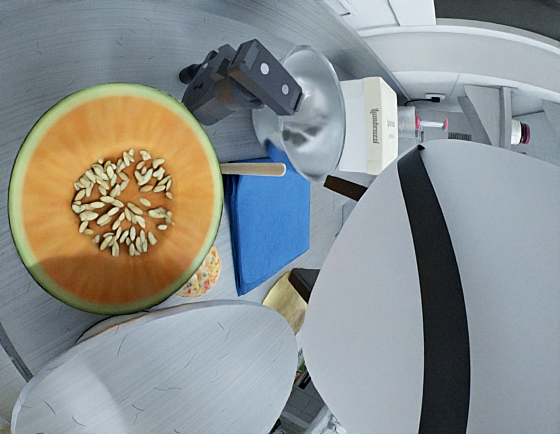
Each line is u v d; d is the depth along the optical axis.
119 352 0.071
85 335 0.129
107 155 0.098
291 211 0.370
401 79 0.562
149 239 0.130
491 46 0.283
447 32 0.344
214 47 0.198
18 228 0.058
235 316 0.132
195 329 0.107
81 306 0.091
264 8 0.183
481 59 0.322
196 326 0.107
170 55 0.163
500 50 0.270
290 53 0.186
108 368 0.065
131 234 0.119
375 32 0.449
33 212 0.065
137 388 0.077
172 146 0.129
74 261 0.088
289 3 0.175
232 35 0.211
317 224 0.467
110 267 0.107
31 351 0.084
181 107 0.127
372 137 0.435
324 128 0.322
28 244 0.063
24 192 0.059
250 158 0.283
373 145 0.440
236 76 0.096
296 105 0.126
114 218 0.110
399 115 0.649
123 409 0.068
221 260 0.272
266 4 0.175
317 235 0.476
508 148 0.412
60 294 0.080
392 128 0.501
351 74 0.505
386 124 0.439
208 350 0.116
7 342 0.062
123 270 0.114
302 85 0.285
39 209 0.068
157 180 0.130
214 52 0.144
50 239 0.075
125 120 0.100
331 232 0.536
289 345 0.201
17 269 0.085
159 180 0.129
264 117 0.204
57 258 0.079
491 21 0.224
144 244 0.127
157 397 0.086
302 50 0.201
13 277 0.081
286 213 0.359
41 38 0.056
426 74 0.463
